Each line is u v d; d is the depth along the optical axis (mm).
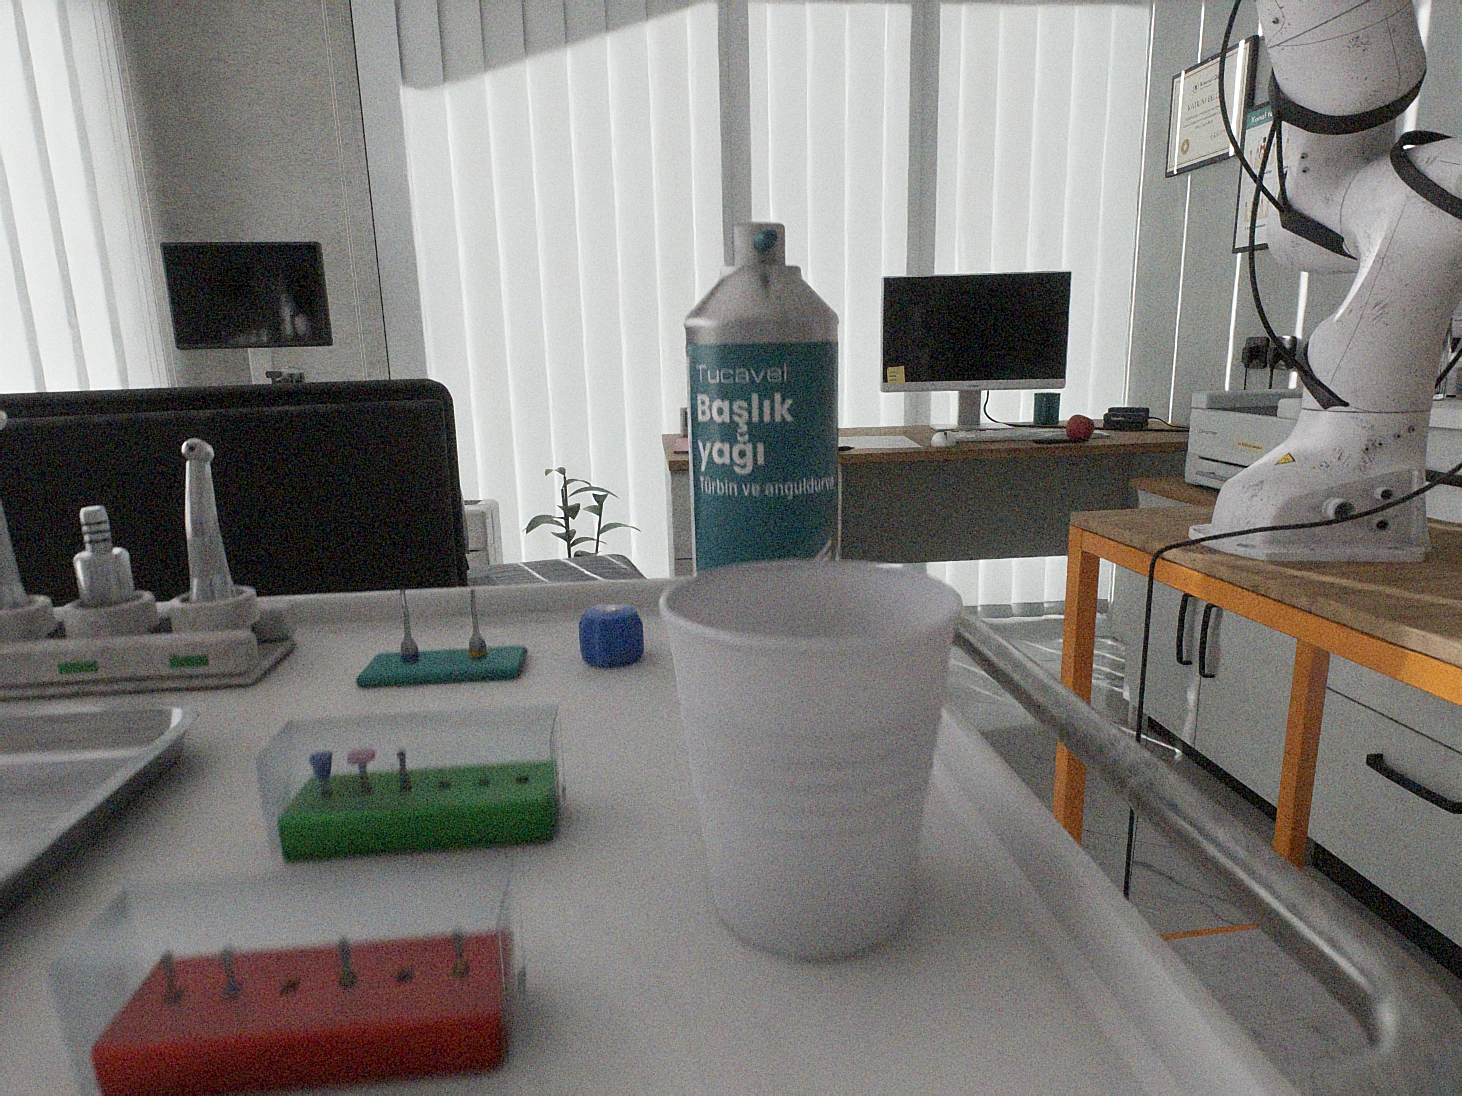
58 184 2474
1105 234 2959
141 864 256
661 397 2917
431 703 369
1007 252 2938
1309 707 1234
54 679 381
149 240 2774
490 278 2790
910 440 2416
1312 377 871
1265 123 2304
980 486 2860
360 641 451
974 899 230
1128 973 183
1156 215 2838
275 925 227
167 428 792
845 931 206
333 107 2633
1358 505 880
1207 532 970
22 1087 178
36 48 2400
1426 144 819
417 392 904
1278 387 2330
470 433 2881
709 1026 189
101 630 391
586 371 2892
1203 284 2618
